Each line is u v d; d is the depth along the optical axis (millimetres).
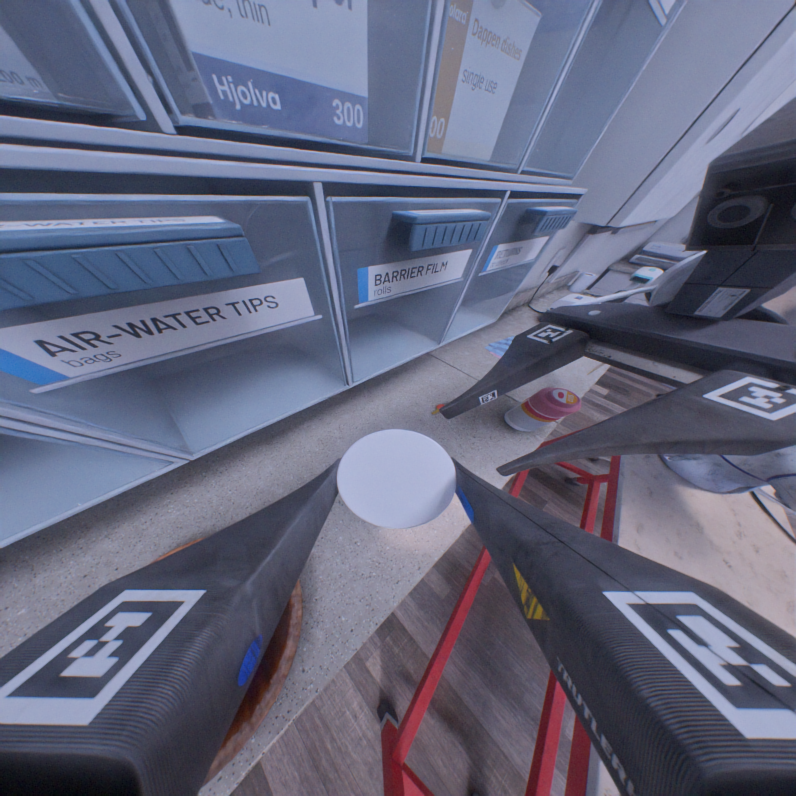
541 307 1017
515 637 829
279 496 378
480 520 85
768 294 83
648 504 543
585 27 146
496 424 519
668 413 88
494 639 822
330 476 109
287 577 63
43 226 67
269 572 55
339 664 256
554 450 100
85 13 63
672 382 118
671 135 235
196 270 90
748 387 82
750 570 460
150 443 173
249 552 57
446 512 377
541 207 237
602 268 1620
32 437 119
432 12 103
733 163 63
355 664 760
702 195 73
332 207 120
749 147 60
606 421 98
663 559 464
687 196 417
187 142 89
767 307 89
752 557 477
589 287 1952
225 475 396
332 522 356
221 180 166
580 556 53
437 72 119
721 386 86
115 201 78
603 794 280
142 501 359
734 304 88
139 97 79
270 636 54
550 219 232
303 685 244
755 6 179
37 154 64
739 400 81
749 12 181
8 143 77
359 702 707
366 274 169
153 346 120
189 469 399
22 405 106
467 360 689
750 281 82
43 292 71
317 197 112
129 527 333
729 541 497
